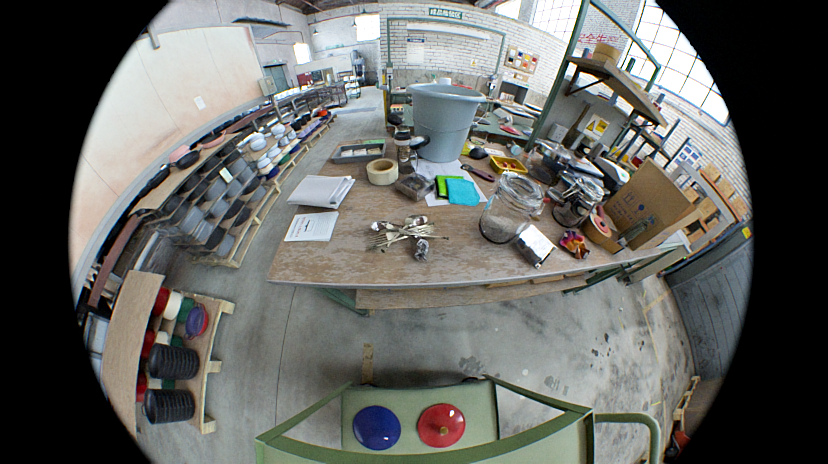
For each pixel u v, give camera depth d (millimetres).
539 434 172
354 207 459
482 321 1037
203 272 1112
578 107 493
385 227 382
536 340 931
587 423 155
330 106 4624
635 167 961
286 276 330
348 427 499
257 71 1801
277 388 707
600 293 1092
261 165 1590
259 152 1580
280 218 1557
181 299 681
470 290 897
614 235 435
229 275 1133
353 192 498
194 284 1018
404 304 850
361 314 1051
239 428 458
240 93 1663
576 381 707
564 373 762
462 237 405
